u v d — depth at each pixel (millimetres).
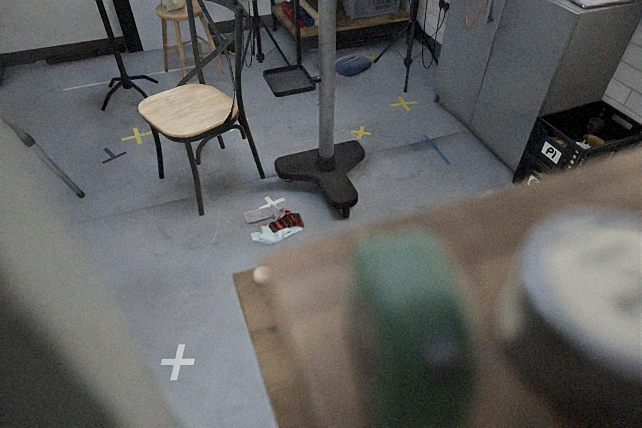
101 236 2106
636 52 1984
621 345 161
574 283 180
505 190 294
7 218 95
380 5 3373
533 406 195
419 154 2544
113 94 3020
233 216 2197
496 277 244
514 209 281
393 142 2626
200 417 1519
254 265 1981
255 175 2417
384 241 176
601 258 189
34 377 112
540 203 285
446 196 2295
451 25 2540
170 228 2142
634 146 2011
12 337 100
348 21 3355
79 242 2080
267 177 2405
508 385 201
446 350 144
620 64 2067
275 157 2528
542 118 2058
